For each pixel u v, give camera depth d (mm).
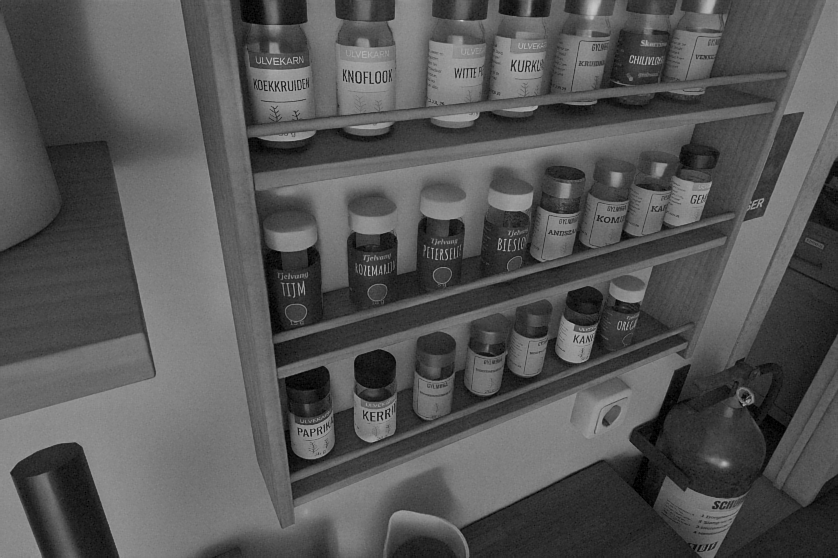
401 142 417
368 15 370
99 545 221
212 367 510
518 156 566
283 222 432
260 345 412
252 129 338
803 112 776
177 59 378
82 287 227
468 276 564
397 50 450
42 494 205
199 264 456
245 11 341
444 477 783
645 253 623
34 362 189
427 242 501
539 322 625
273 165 365
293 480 505
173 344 480
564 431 887
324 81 434
